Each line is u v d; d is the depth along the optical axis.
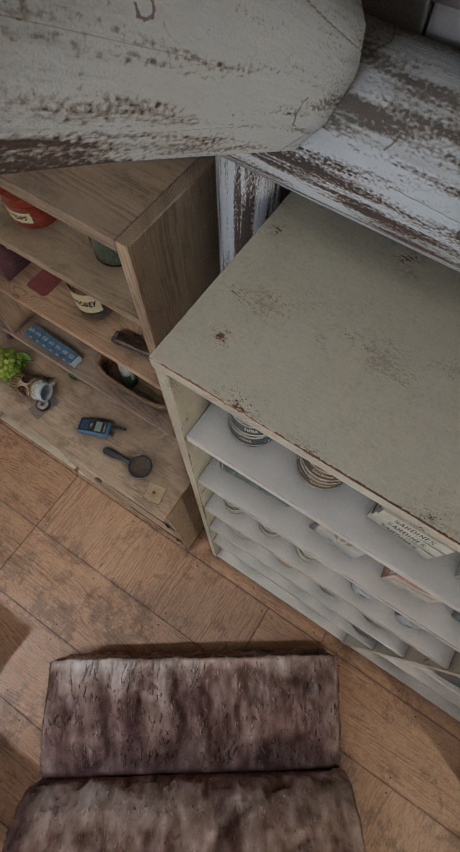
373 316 0.507
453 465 0.439
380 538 0.629
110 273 0.728
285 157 0.431
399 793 1.808
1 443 2.335
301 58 0.285
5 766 1.801
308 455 0.444
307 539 0.863
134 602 2.055
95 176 0.580
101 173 0.582
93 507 2.220
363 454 0.441
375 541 0.627
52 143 0.184
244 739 1.672
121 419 1.538
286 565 1.342
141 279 0.596
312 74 0.310
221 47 0.215
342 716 1.906
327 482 0.616
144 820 1.437
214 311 0.502
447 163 0.369
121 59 0.173
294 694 1.726
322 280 0.525
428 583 0.607
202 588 2.089
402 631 1.045
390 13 0.408
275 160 0.443
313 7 0.274
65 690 1.720
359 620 1.312
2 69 0.139
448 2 0.369
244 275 0.524
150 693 1.702
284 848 1.383
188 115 0.230
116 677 1.724
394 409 0.462
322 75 0.323
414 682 1.912
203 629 2.021
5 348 1.633
